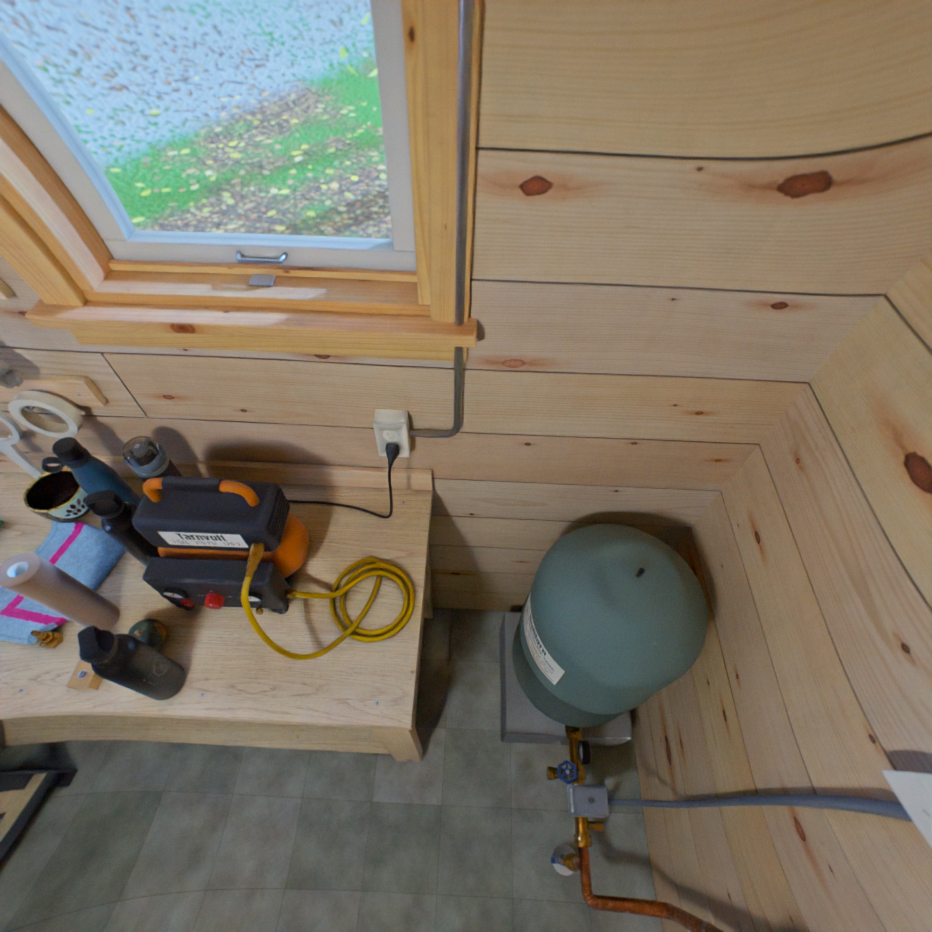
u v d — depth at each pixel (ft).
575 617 3.422
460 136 1.974
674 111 1.938
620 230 2.333
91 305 2.753
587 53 1.808
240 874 5.021
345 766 5.563
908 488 2.357
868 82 1.920
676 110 1.935
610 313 2.709
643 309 2.681
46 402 3.218
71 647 3.353
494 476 4.022
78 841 5.208
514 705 5.342
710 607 4.149
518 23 1.753
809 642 2.951
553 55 1.814
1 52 2.247
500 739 5.742
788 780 3.100
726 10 1.750
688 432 3.486
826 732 2.803
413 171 2.160
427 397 3.295
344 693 3.222
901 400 2.416
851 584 2.655
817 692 2.871
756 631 3.489
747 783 3.509
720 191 2.168
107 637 2.611
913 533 2.327
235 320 2.699
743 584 3.680
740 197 2.185
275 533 3.101
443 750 5.669
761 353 2.890
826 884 2.905
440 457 3.838
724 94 1.899
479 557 5.284
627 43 1.788
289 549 3.312
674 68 1.840
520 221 2.319
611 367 3.023
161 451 3.412
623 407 3.304
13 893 5.085
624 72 1.847
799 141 2.022
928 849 2.398
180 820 5.258
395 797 5.406
